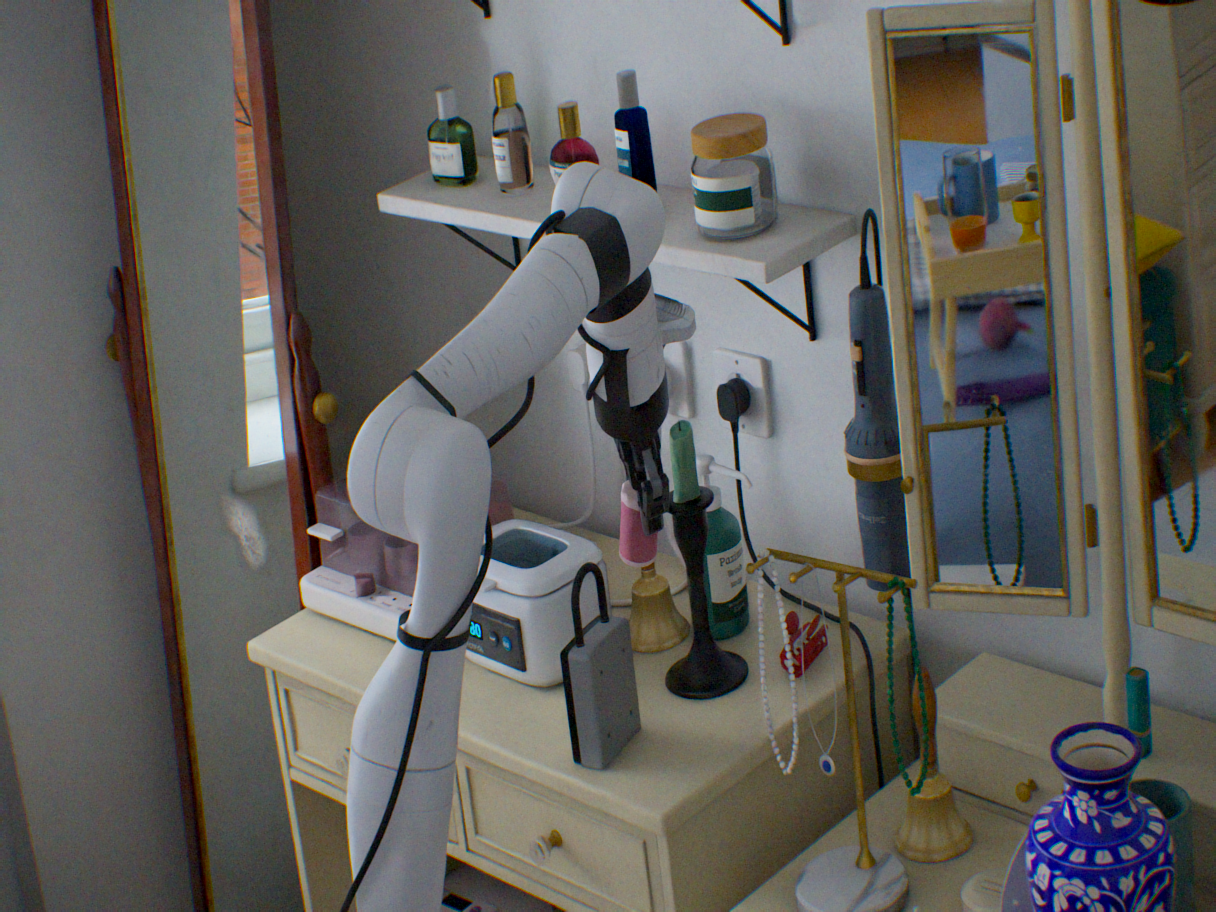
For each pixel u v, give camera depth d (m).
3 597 3.276
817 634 2.609
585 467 3.022
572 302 2.060
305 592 2.913
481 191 2.854
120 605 3.417
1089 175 2.216
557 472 3.066
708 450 2.842
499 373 2.027
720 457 2.830
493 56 2.926
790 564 2.794
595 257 2.080
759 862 2.521
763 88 2.609
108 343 3.294
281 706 2.898
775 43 2.577
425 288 3.161
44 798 3.366
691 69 2.681
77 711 3.387
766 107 2.613
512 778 2.581
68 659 3.365
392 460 1.917
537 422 3.067
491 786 2.615
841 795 2.610
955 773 2.484
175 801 3.532
